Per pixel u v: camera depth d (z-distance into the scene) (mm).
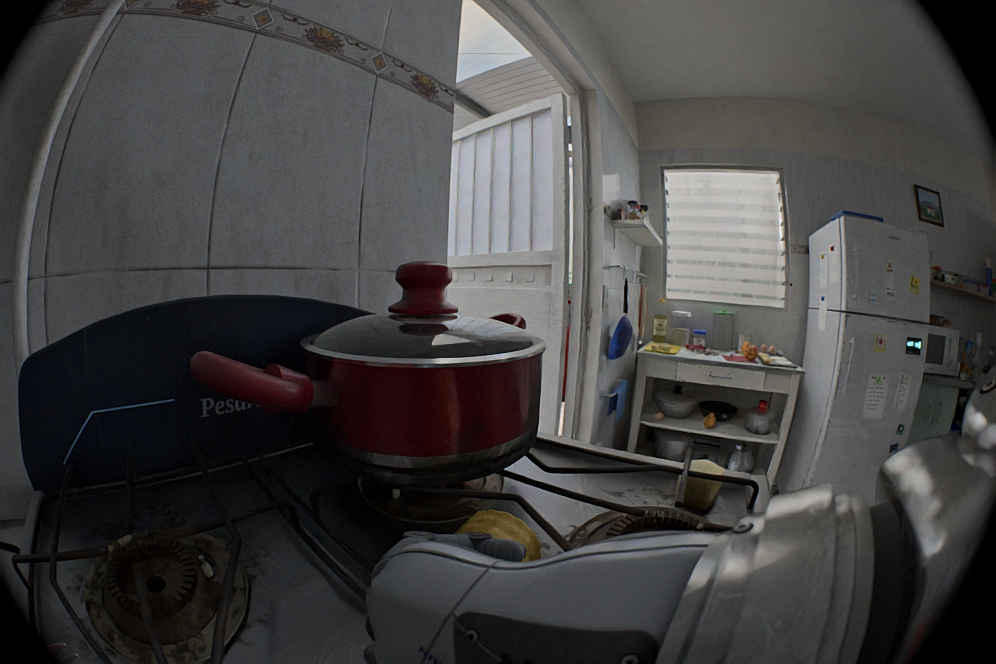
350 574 157
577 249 1314
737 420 1524
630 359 1900
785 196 1407
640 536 58
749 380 1292
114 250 181
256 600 118
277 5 242
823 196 1219
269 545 167
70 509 89
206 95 223
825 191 1203
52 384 103
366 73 385
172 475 193
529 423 249
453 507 240
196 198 248
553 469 238
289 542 176
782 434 1182
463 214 1703
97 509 113
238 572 133
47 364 99
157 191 210
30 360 82
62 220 121
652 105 1803
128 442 166
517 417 233
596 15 1094
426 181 514
